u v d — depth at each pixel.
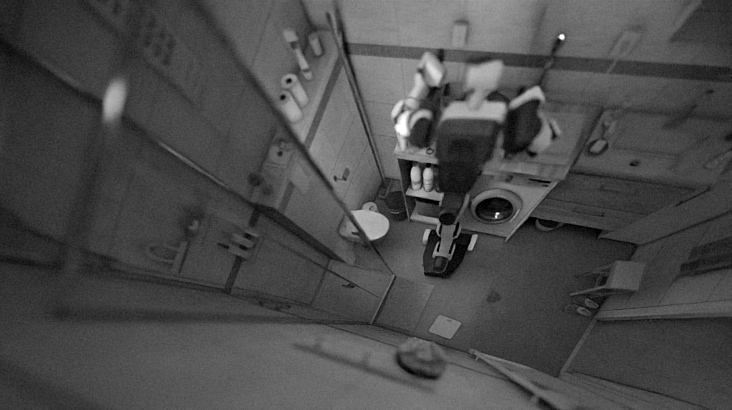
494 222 1.744
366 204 1.966
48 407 0.195
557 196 1.405
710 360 1.760
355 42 1.125
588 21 0.845
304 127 1.155
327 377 0.444
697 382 1.782
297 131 1.162
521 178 1.254
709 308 1.121
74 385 0.224
